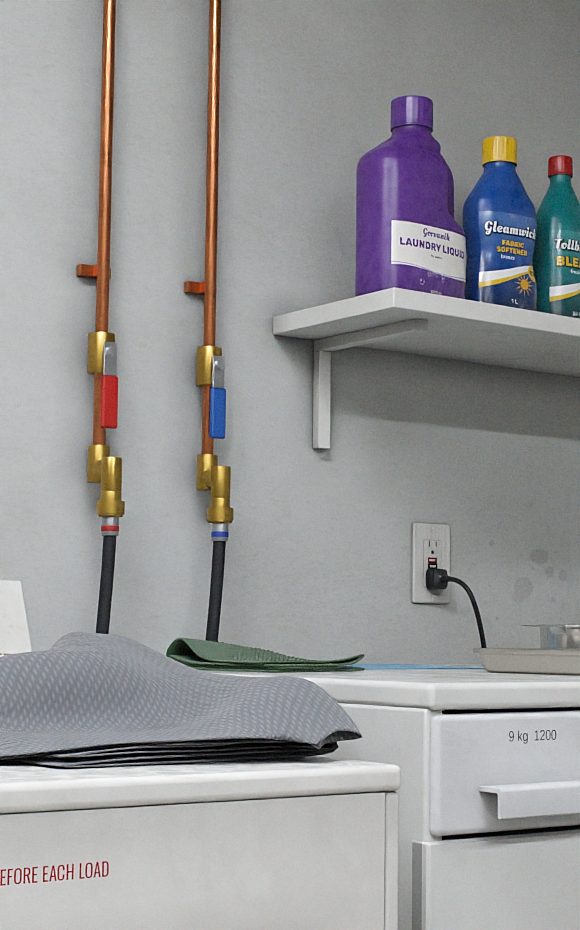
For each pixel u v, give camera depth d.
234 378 2.265
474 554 2.498
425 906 1.342
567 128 2.681
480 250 2.342
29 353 2.085
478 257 2.342
